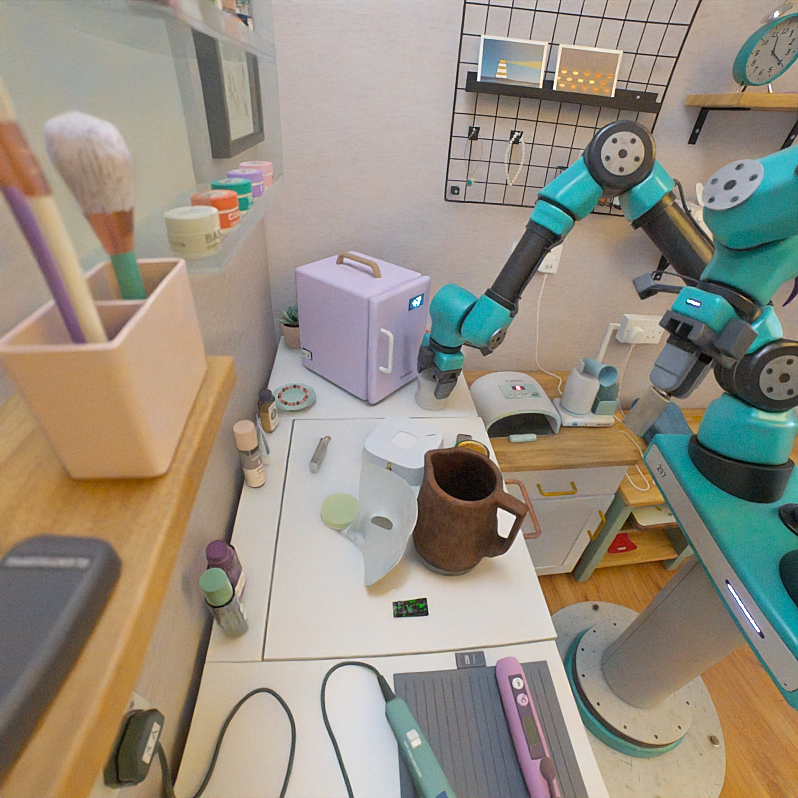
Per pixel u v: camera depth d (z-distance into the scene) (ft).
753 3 2.799
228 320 2.470
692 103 3.017
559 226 2.313
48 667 0.407
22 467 0.670
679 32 2.832
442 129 3.093
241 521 2.307
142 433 0.616
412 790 1.395
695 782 3.213
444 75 2.870
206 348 2.089
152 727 1.159
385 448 2.657
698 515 2.299
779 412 2.262
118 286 0.722
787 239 1.255
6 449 0.700
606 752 3.317
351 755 1.476
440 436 2.776
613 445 3.603
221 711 1.556
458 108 3.011
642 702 3.258
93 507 0.619
